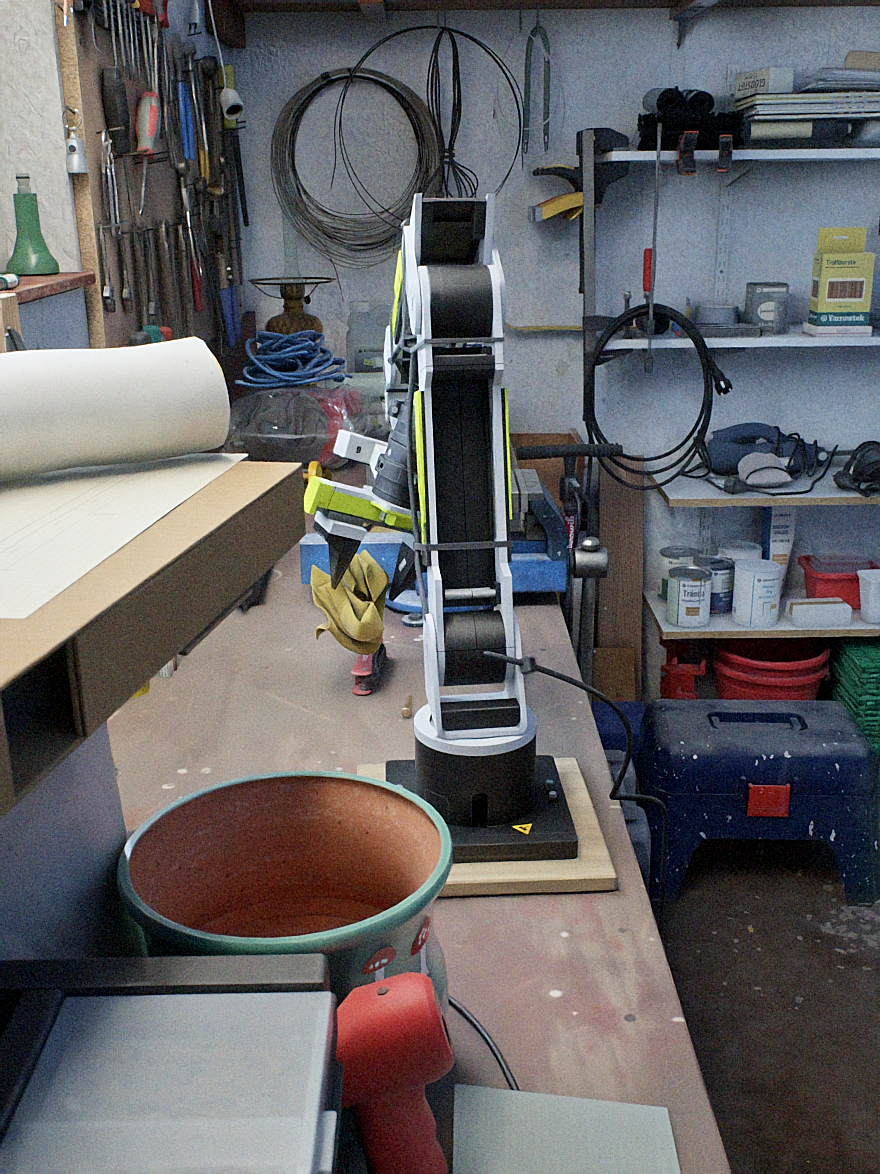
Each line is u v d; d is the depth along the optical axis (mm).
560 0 2519
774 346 2602
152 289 1772
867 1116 1839
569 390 2911
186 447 702
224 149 2455
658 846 2374
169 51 1954
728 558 2900
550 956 794
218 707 1184
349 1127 622
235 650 1331
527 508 1392
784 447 2860
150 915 584
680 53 2670
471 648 895
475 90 2694
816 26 2659
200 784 1031
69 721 468
